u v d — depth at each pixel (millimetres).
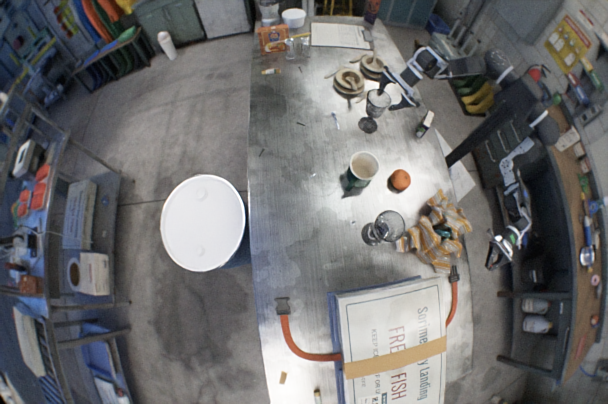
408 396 384
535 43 964
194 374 1189
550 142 436
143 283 1374
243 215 835
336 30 930
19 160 544
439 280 474
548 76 973
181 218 842
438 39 1942
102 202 1283
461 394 1115
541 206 1350
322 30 927
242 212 840
